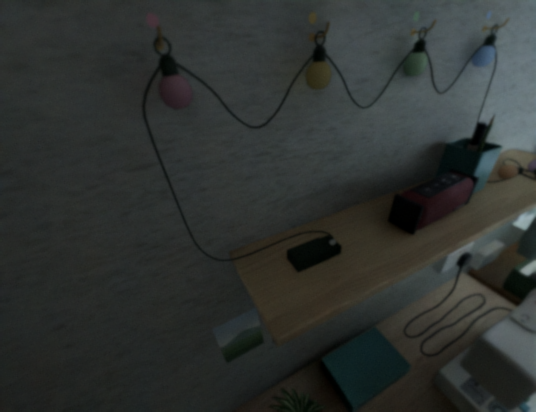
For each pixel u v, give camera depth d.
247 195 0.395
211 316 0.493
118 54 0.246
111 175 0.294
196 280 0.431
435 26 0.404
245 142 0.351
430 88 0.467
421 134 0.519
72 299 0.346
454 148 0.520
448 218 0.476
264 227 0.444
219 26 0.273
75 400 0.437
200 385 0.593
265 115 0.345
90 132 0.266
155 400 0.541
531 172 0.600
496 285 1.015
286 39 0.310
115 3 0.229
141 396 0.513
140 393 0.507
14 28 0.209
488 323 0.894
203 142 0.324
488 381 0.584
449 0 0.392
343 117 0.407
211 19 0.266
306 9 0.304
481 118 0.593
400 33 0.381
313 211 0.482
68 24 0.222
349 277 0.369
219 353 0.566
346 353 0.767
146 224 0.342
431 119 0.511
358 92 0.397
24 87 0.228
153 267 0.380
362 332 0.909
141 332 0.431
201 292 0.450
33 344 0.351
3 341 0.330
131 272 0.367
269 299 0.344
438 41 0.422
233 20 0.276
